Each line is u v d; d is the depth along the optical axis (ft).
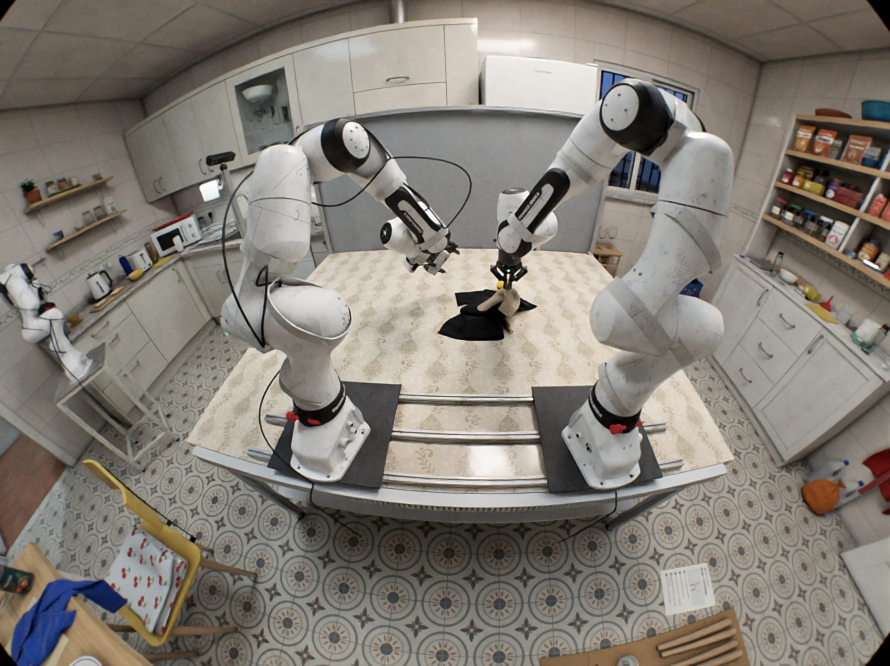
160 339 5.533
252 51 4.103
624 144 0.965
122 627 1.240
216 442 1.971
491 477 1.748
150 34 2.119
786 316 3.267
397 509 3.189
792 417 2.967
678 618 1.934
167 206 6.467
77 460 3.435
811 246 3.039
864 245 1.760
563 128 3.491
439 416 2.251
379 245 5.114
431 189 4.376
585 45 3.912
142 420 4.338
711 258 0.868
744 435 3.892
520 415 2.214
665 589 2.311
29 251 2.437
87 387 3.674
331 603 2.626
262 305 1.244
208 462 1.916
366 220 4.787
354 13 3.774
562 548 3.158
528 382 2.490
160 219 6.291
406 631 2.394
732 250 5.570
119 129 3.949
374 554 3.251
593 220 4.424
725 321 5.103
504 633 2.322
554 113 3.292
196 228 6.462
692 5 2.175
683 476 1.568
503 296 3.179
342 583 2.873
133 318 4.649
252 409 2.292
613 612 2.278
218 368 6.355
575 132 1.329
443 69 4.024
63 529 2.169
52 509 2.345
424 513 3.145
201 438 1.984
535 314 3.320
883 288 1.582
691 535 2.803
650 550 2.829
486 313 3.162
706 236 0.832
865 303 1.945
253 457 1.891
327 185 4.347
